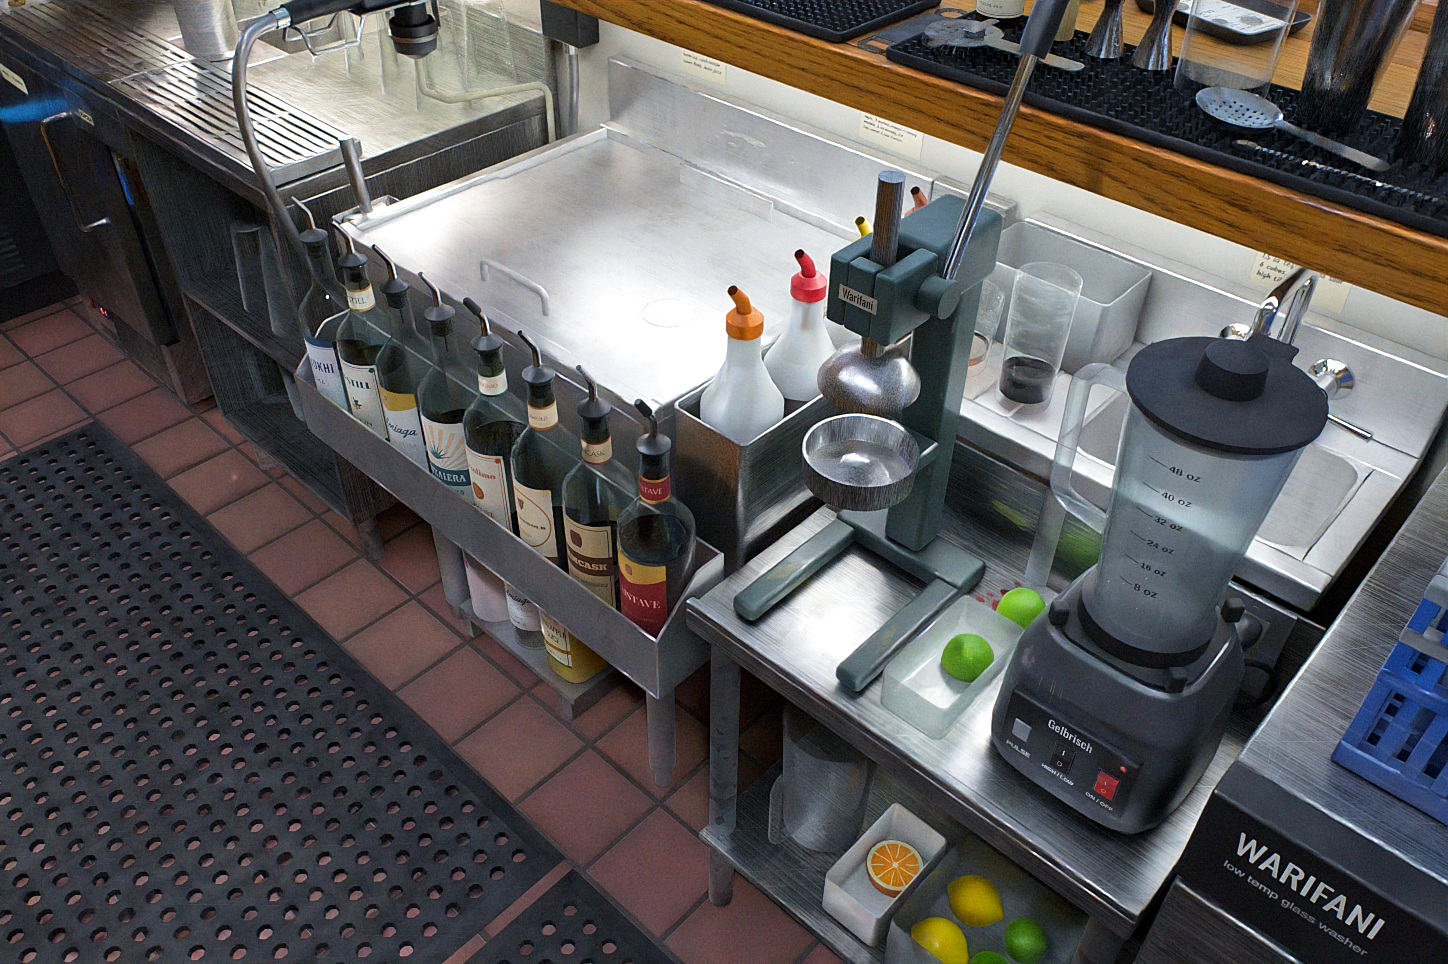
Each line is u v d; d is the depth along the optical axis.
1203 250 1.286
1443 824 0.792
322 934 1.576
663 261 1.514
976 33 1.147
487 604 1.923
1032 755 1.038
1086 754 0.988
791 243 1.569
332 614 2.045
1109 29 1.141
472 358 1.460
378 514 2.250
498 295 1.443
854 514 1.317
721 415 1.232
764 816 1.536
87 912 1.604
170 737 1.825
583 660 1.821
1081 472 1.176
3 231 2.627
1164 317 1.323
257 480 2.324
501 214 1.609
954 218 1.018
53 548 2.151
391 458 1.517
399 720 1.857
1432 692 0.753
